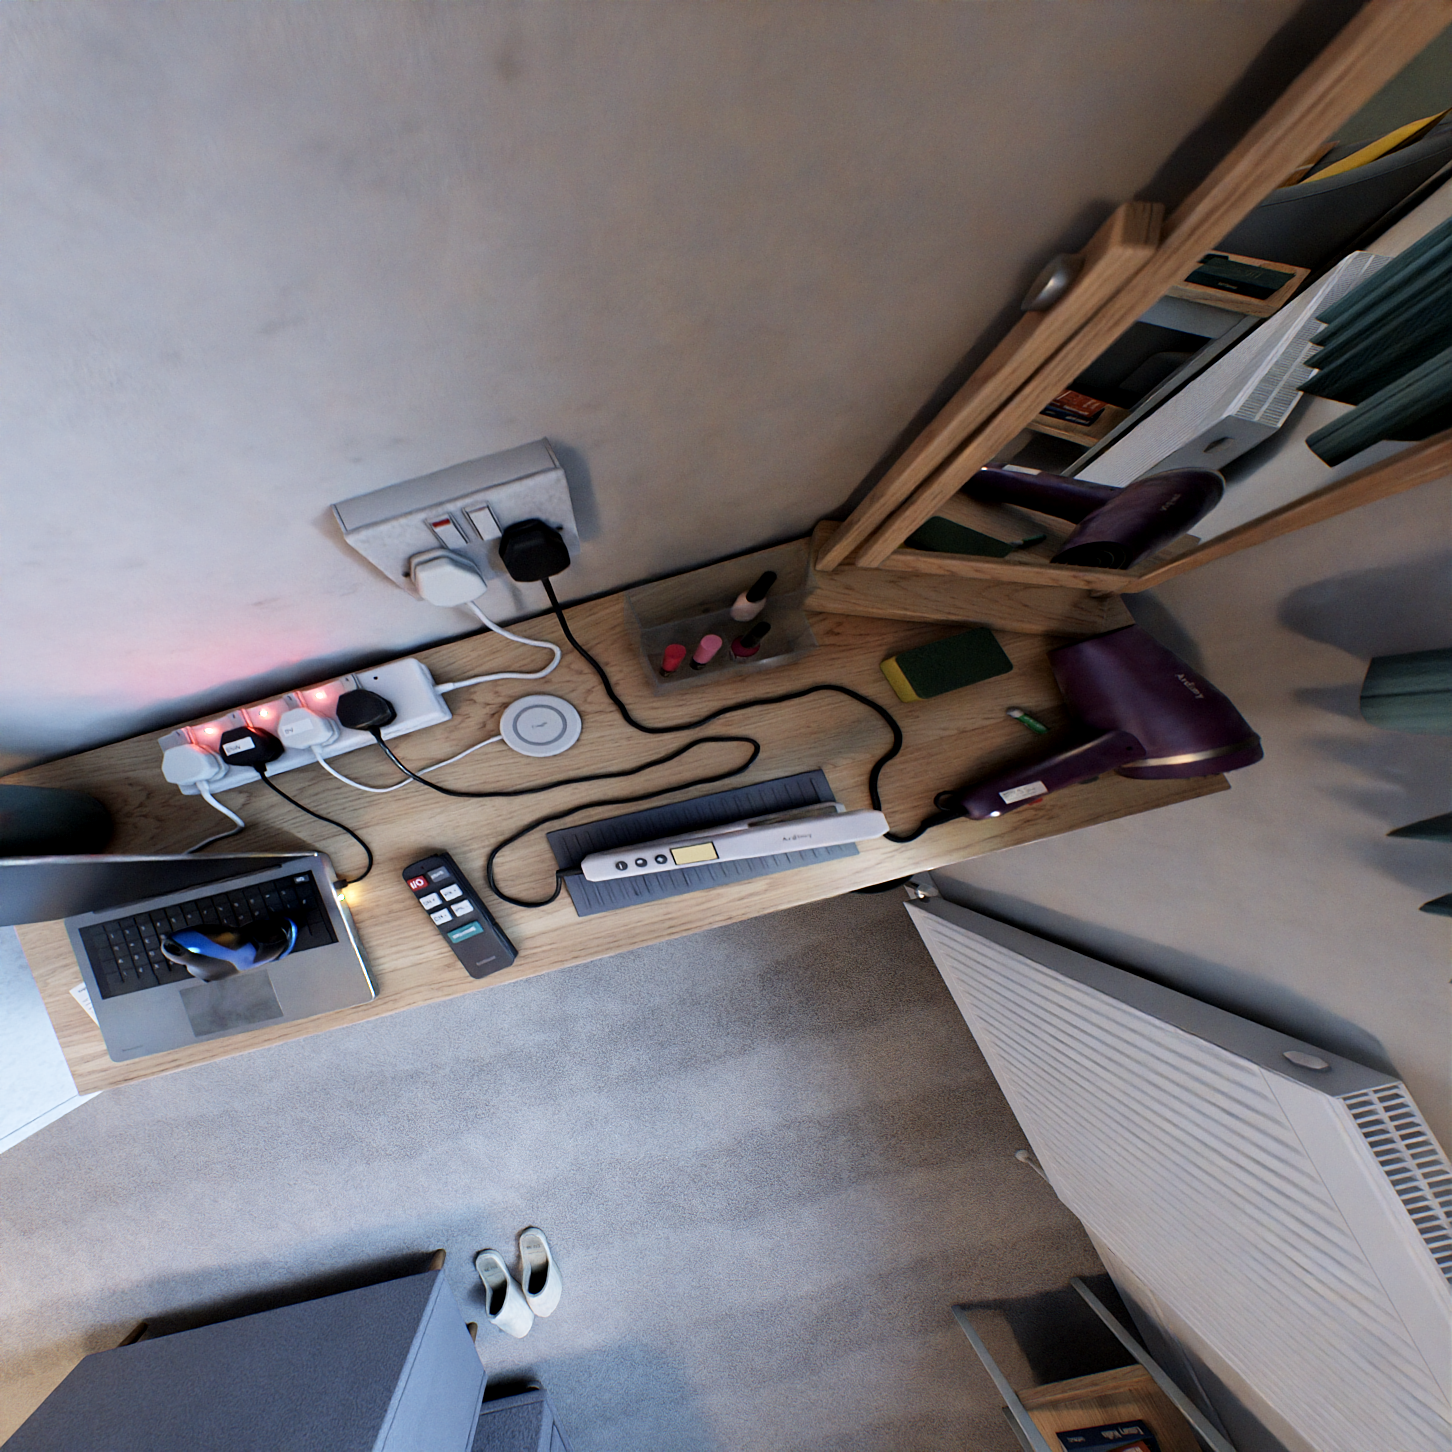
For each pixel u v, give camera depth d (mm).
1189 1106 530
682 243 163
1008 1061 878
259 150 115
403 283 151
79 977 437
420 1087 1157
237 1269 1159
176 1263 1168
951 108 146
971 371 275
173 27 96
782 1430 1075
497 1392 1112
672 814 411
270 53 102
